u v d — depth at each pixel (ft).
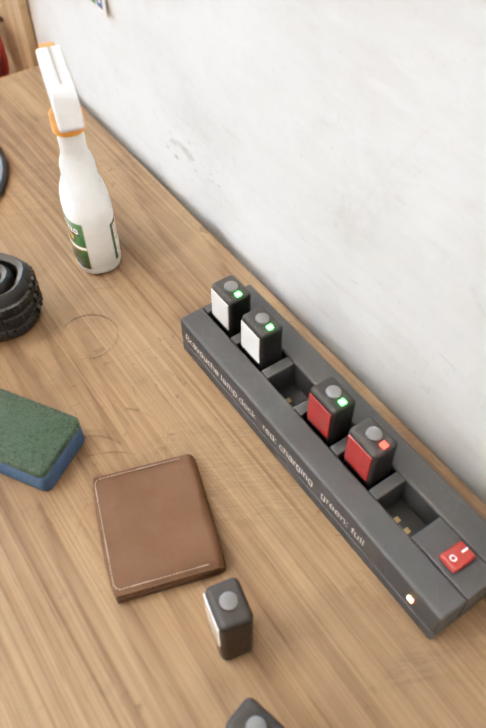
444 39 1.444
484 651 1.745
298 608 1.817
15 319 2.304
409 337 2.037
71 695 1.691
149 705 1.675
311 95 1.903
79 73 3.325
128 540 1.877
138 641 1.769
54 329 2.434
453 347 1.886
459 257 1.705
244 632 1.610
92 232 2.438
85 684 1.706
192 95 2.476
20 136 3.171
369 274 2.061
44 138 3.159
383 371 2.245
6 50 3.993
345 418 1.909
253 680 1.708
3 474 2.075
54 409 2.092
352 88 1.751
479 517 1.808
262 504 2.004
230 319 2.169
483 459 2.005
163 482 1.986
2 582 1.869
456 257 1.714
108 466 2.088
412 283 1.908
